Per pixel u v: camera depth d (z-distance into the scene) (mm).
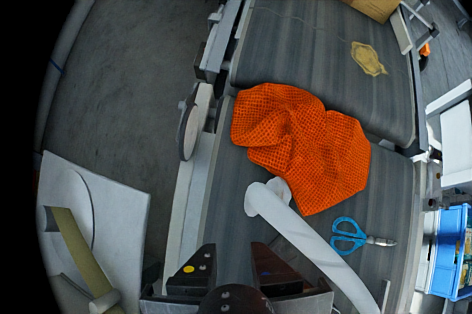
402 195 450
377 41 504
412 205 452
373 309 59
